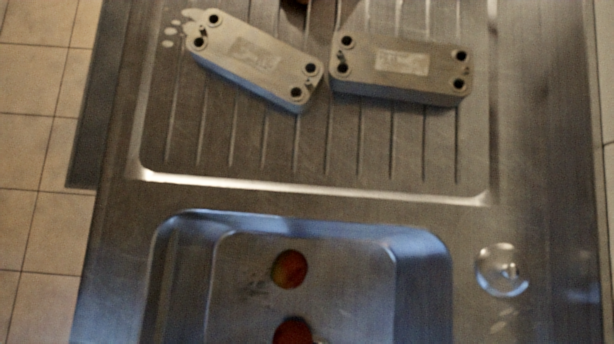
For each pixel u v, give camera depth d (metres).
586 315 0.397
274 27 0.533
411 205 0.481
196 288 0.643
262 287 0.709
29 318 1.306
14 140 1.424
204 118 0.511
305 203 0.483
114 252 0.475
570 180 0.438
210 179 0.495
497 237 0.473
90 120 1.430
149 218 0.482
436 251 0.505
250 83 0.491
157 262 0.491
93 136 1.420
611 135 0.401
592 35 0.431
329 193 0.485
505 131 0.497
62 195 1.383
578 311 0.409
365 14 0.537
